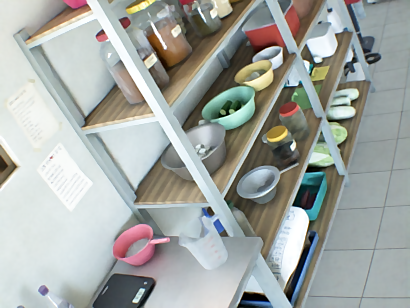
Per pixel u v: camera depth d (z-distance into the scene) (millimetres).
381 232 2363
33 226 1553
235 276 1487
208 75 2485
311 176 2851
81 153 1764
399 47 3785
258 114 2001
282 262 2130
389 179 2644
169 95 1558
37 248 1555
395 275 2103
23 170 1546
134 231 1841
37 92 1621
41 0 1656
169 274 1637
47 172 1627
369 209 2538
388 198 2530
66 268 1644
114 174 1829
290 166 2146
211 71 2510
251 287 2151
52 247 1607
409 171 2610
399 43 3838
